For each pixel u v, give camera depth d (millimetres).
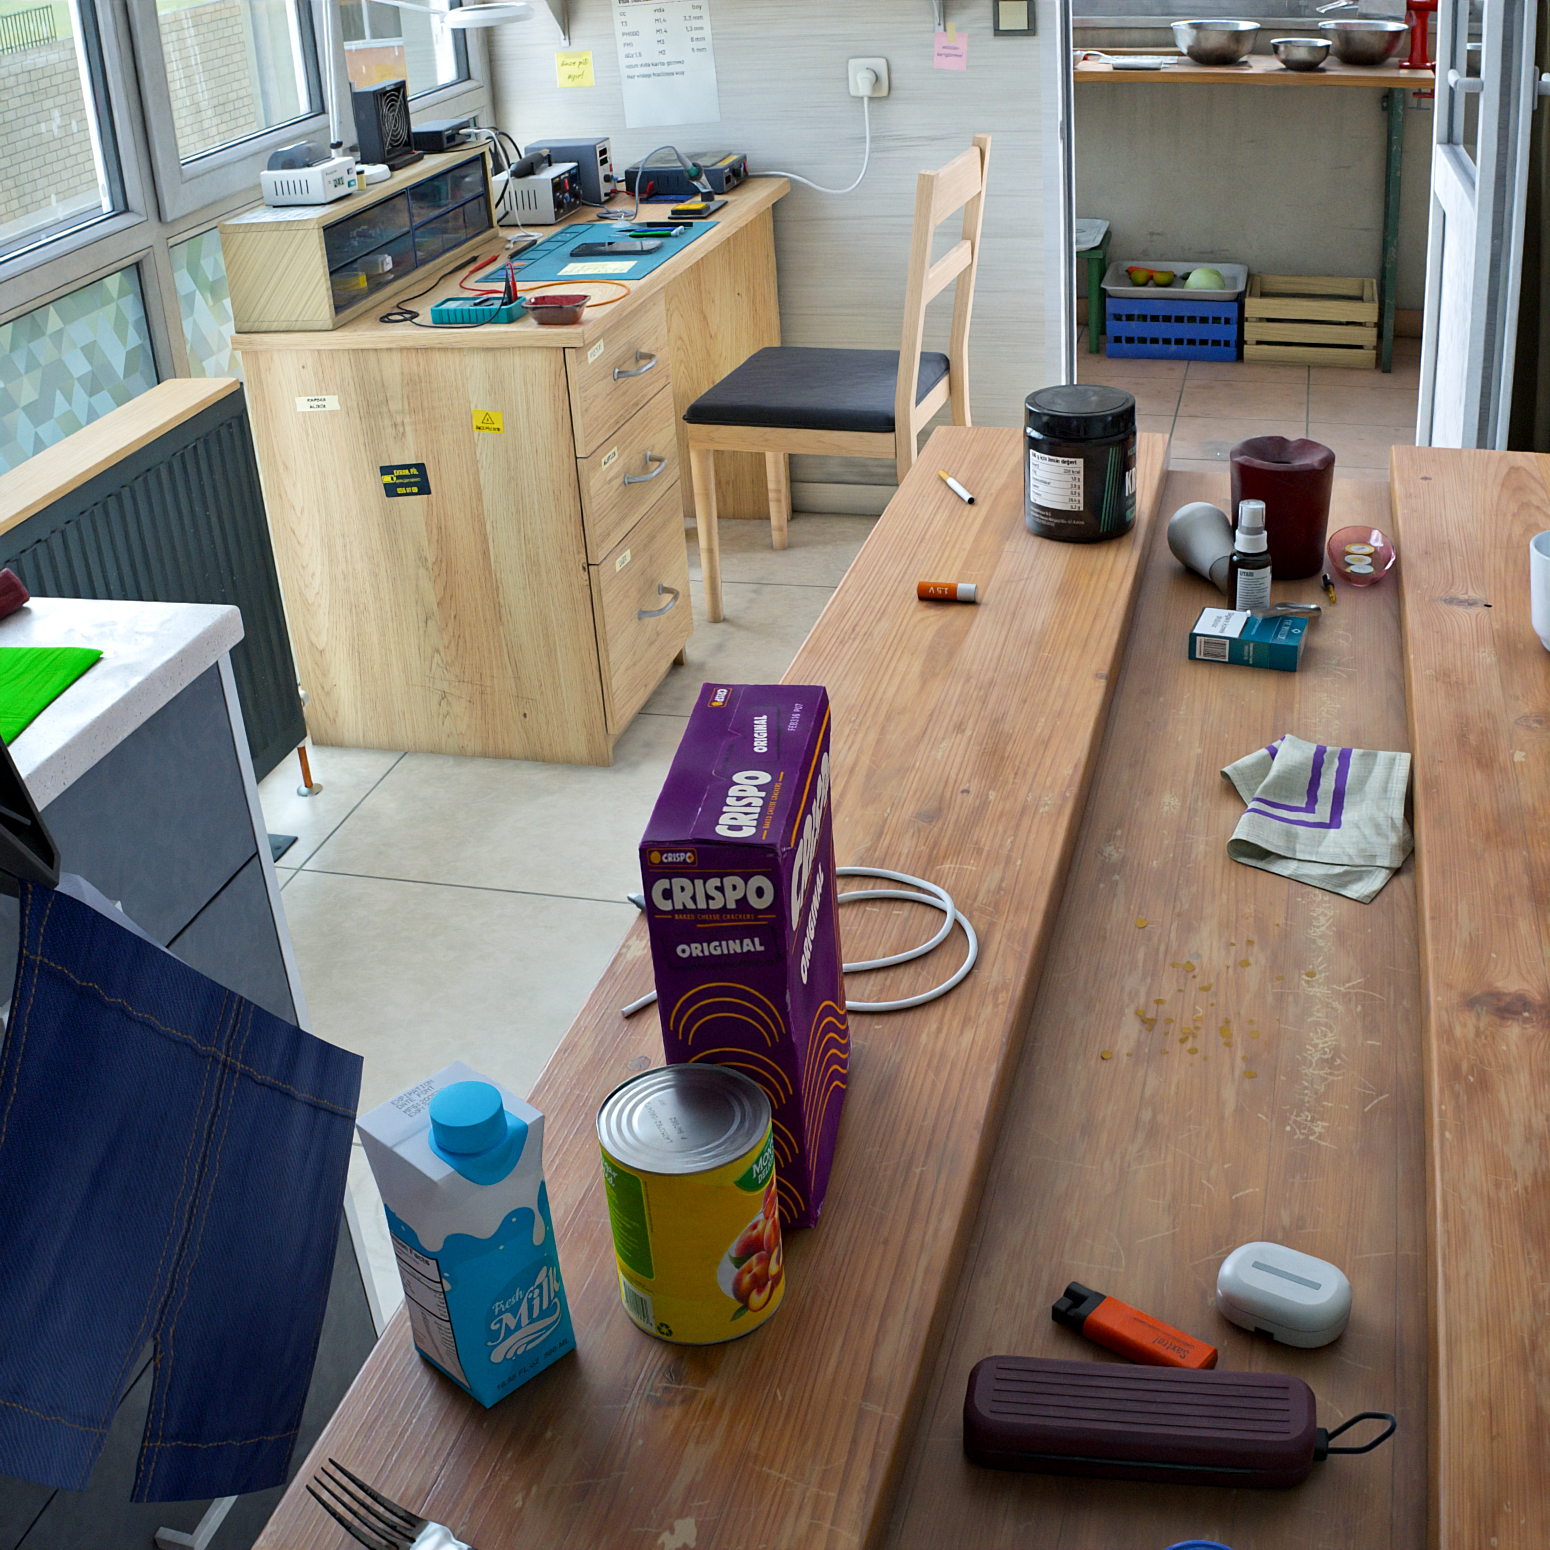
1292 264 5174
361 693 3196
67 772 1265
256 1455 638
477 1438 772
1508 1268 814
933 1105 956
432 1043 2462
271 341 2906
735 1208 785
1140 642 1520
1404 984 1076
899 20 3582
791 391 3456
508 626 3051
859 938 1099
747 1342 815
